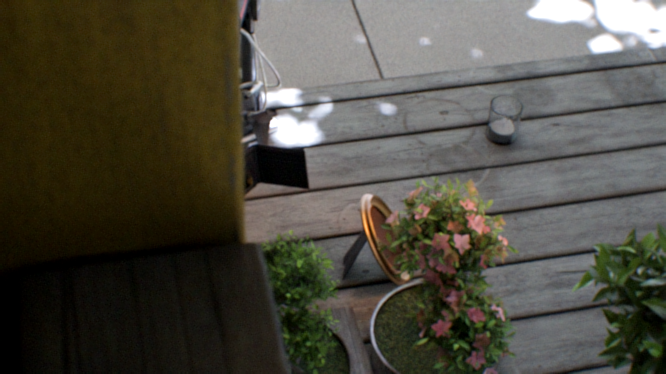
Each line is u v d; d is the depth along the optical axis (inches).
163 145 13.91
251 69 97.90
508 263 95.64
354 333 72.03
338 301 91.94
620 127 107.86
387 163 103.49
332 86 110.95
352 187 101.22
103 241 14.87
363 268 94.51
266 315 14.33
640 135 107.15
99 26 12.47
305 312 59.92
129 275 14.73
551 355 88.68
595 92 111.42
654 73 113.79
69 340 13.97
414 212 76.03
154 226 14.88
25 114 13.12
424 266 75.78
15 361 16.23
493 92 111.00
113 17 12.43
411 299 87.19
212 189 14.62
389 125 107.17
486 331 77.19
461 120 107.96
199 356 13.85
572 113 109.52
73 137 13.51
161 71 13.10
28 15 12.18
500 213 99.82
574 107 109.76
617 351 55.02
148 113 13.50
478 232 76.47
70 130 13.43
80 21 12.37
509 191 101.37
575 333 90.28
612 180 102.74
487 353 74.12
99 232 14.74
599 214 99.67
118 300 14.44
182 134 13.85
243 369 13.74
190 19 12.67
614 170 103.66
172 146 13.95
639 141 106.56
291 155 83.66
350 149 104.67
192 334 14.09
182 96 13.43
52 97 13.03
